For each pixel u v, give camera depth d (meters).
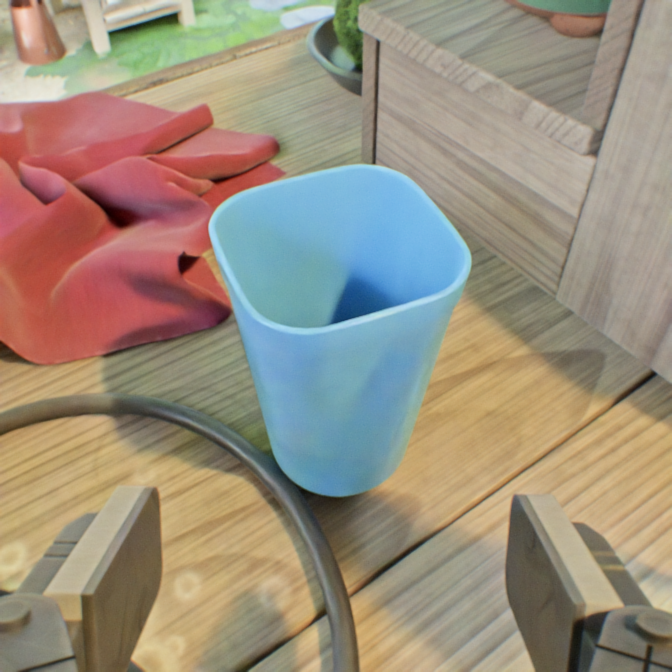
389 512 0.253
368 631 0.226
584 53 0.302
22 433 0.277
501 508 0.254
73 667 0.083
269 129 0.423
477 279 0.334
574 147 0.271
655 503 0.255
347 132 0.420
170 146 0.402
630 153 0.257
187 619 0.228
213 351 0.305
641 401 0.286
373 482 0.250
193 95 0.450
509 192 0.316
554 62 0.296
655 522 0.250
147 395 0.290
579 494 0.258
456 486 0.260
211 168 0.364
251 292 0.233
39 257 0.329
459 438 0.274
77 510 0.255
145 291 0.313
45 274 0.332
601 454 0.269
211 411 0.284
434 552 0.243
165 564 0.241
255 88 0.456
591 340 0.308
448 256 0.204
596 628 0.099
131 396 0.277
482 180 0.327
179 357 0.303
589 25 0.302
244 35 2.378
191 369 0.299
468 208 0.344
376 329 0.181
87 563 0.106
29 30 2.176
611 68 0.245
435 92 0.326
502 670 0.218
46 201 0.347
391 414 0.219
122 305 0.318
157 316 0.316
